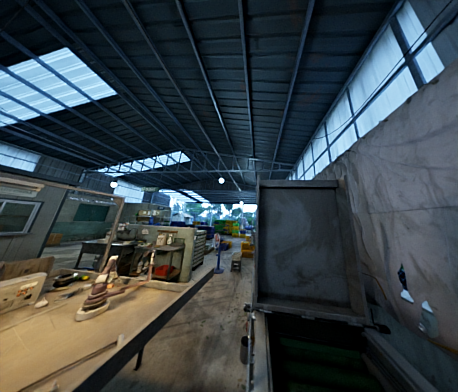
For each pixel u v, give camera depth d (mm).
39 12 2222
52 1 2068
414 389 548
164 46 2290
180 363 1171
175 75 2767
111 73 3100
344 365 808
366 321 825
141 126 4741
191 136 5047
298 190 1271
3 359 609
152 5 1842
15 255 2691
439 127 896
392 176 1233
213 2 1673
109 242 1531
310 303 1028
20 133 4303
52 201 3167
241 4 1569
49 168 5452
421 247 995
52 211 3169
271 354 843
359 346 825
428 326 1000
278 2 1552
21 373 560
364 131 1766
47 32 2434
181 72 2671
